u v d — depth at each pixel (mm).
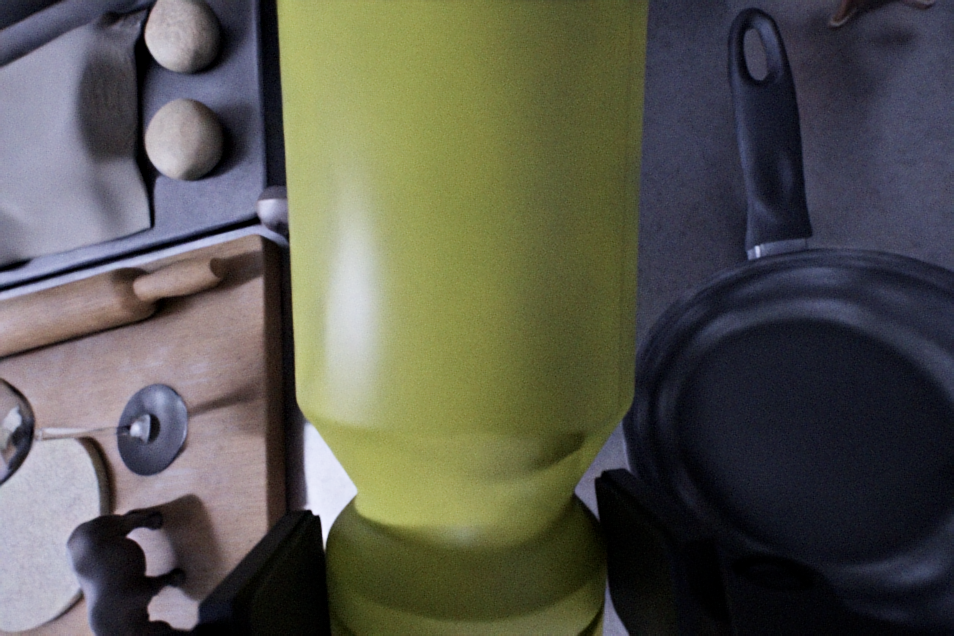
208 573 376
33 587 420
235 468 385
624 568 96
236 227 462
